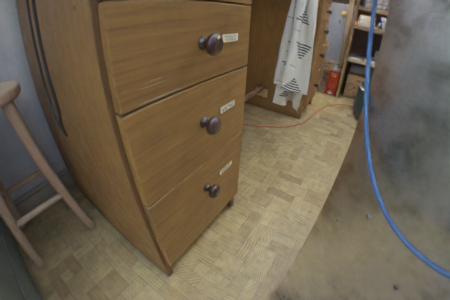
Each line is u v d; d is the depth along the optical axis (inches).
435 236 5.48
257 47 52.31
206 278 20.95
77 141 16.27
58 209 25.97
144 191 12.79
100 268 20.05
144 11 8.69
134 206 14.13
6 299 8.84
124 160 11.56
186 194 17.34
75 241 22.29
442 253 5.13
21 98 20.38
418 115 5.97
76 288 17.26
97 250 21.94
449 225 4.99
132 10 8.14
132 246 23.31
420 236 6.09
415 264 6.18
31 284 15.03
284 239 25.73
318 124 53.38
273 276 21.41
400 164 6.91
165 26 10.10
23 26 15.53
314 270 13.11
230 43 15.76
